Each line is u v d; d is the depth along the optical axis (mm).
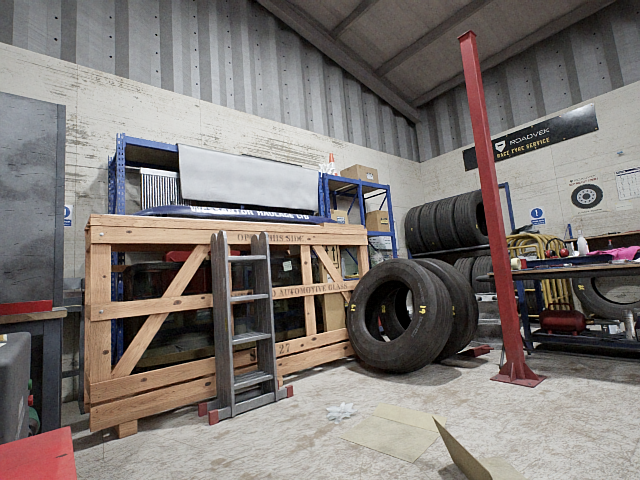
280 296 2878
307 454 1654
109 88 3387
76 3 3346
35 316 848
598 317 4693
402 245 6208
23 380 585
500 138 5756
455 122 6527
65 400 2810
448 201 5616
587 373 2481
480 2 4760
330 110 5663
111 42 3581
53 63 3111
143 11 3803
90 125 3230
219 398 2341
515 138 5569
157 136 3624
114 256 2936
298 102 5101
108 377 2029
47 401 850
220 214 2730
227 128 4194
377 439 1742
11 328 828
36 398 1205
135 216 2261
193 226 2478
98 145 3248
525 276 2602
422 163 6987
